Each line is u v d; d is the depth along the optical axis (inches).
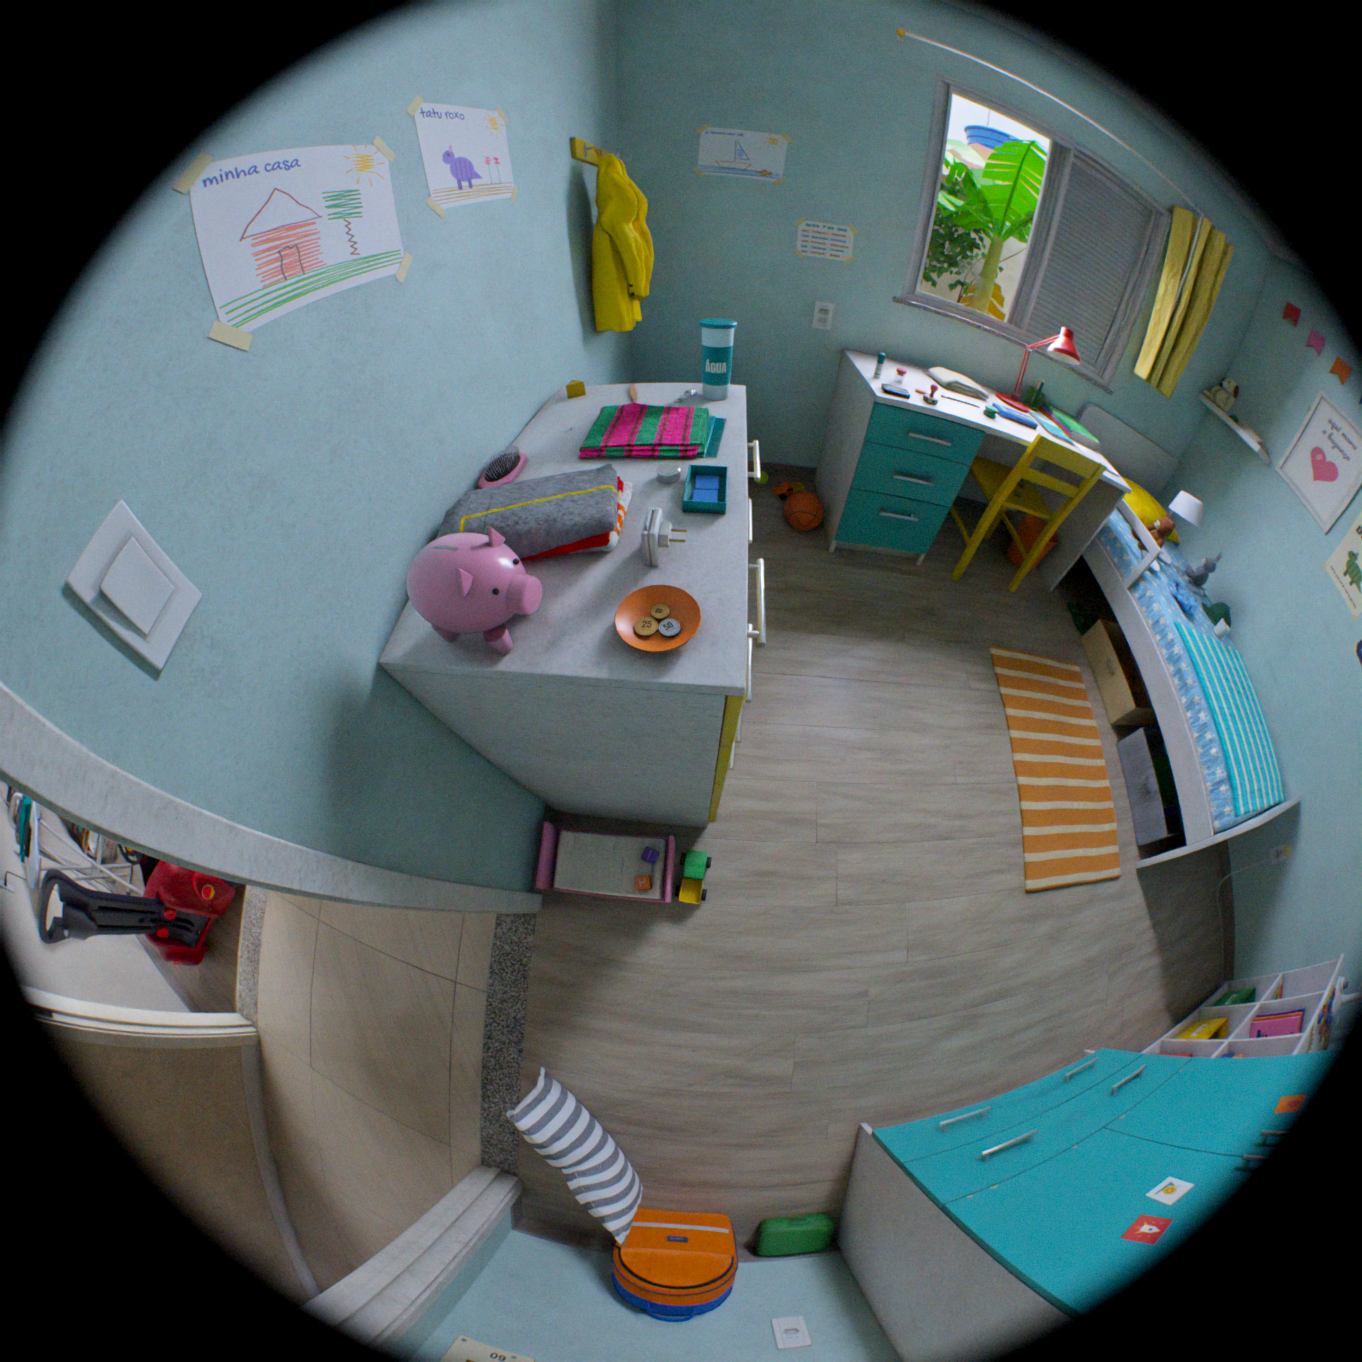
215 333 3.60
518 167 12.54
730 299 46.32
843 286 41.68
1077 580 65.67
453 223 11.35
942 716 49.96
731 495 22.24
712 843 42.64
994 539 69.67
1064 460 37.57
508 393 24.66
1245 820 20.09
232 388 5.52
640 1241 14.03
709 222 34.99
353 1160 15.85
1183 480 42.62
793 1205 19.84
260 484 8.40
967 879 39.26
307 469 10.49
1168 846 36.70
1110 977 28.95
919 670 53.50
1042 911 35.96
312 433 10.10
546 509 18.82
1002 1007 30.62
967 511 73.90
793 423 65.39
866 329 47.36
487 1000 32.80
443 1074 27.17
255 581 9.24
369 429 13.26
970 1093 25.35
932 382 45.76
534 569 19.35
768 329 50.30
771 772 46.59
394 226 8.03
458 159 7.91
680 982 35.19
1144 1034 21.84
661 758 24.10
